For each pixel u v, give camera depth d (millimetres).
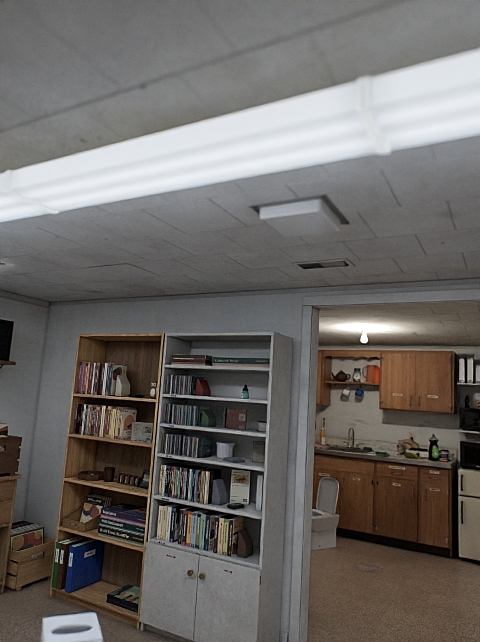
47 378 4165
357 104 1076
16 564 3438
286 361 3013
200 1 896
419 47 977
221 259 2599
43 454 4044
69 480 3447
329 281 2932
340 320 4313
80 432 3587
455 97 1016
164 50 1030
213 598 2759
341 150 1258
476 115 1074
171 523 3016
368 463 5242
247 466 2808
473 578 4259
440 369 5311
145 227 2159
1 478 3362
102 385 3474
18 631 2878
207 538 2883
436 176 1517
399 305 2897
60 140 1438
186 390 3124
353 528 5210
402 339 5308
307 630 2918
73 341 4085
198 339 3342
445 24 915
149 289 3489
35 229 2282
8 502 3433
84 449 3644
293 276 2865
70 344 4097
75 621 1631
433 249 2220
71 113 1291
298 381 3069
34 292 3874
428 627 3258
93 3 916
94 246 2501
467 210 1761
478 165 1433
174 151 1321
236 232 2152
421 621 3343
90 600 3192
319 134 1189
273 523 2808
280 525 2892
